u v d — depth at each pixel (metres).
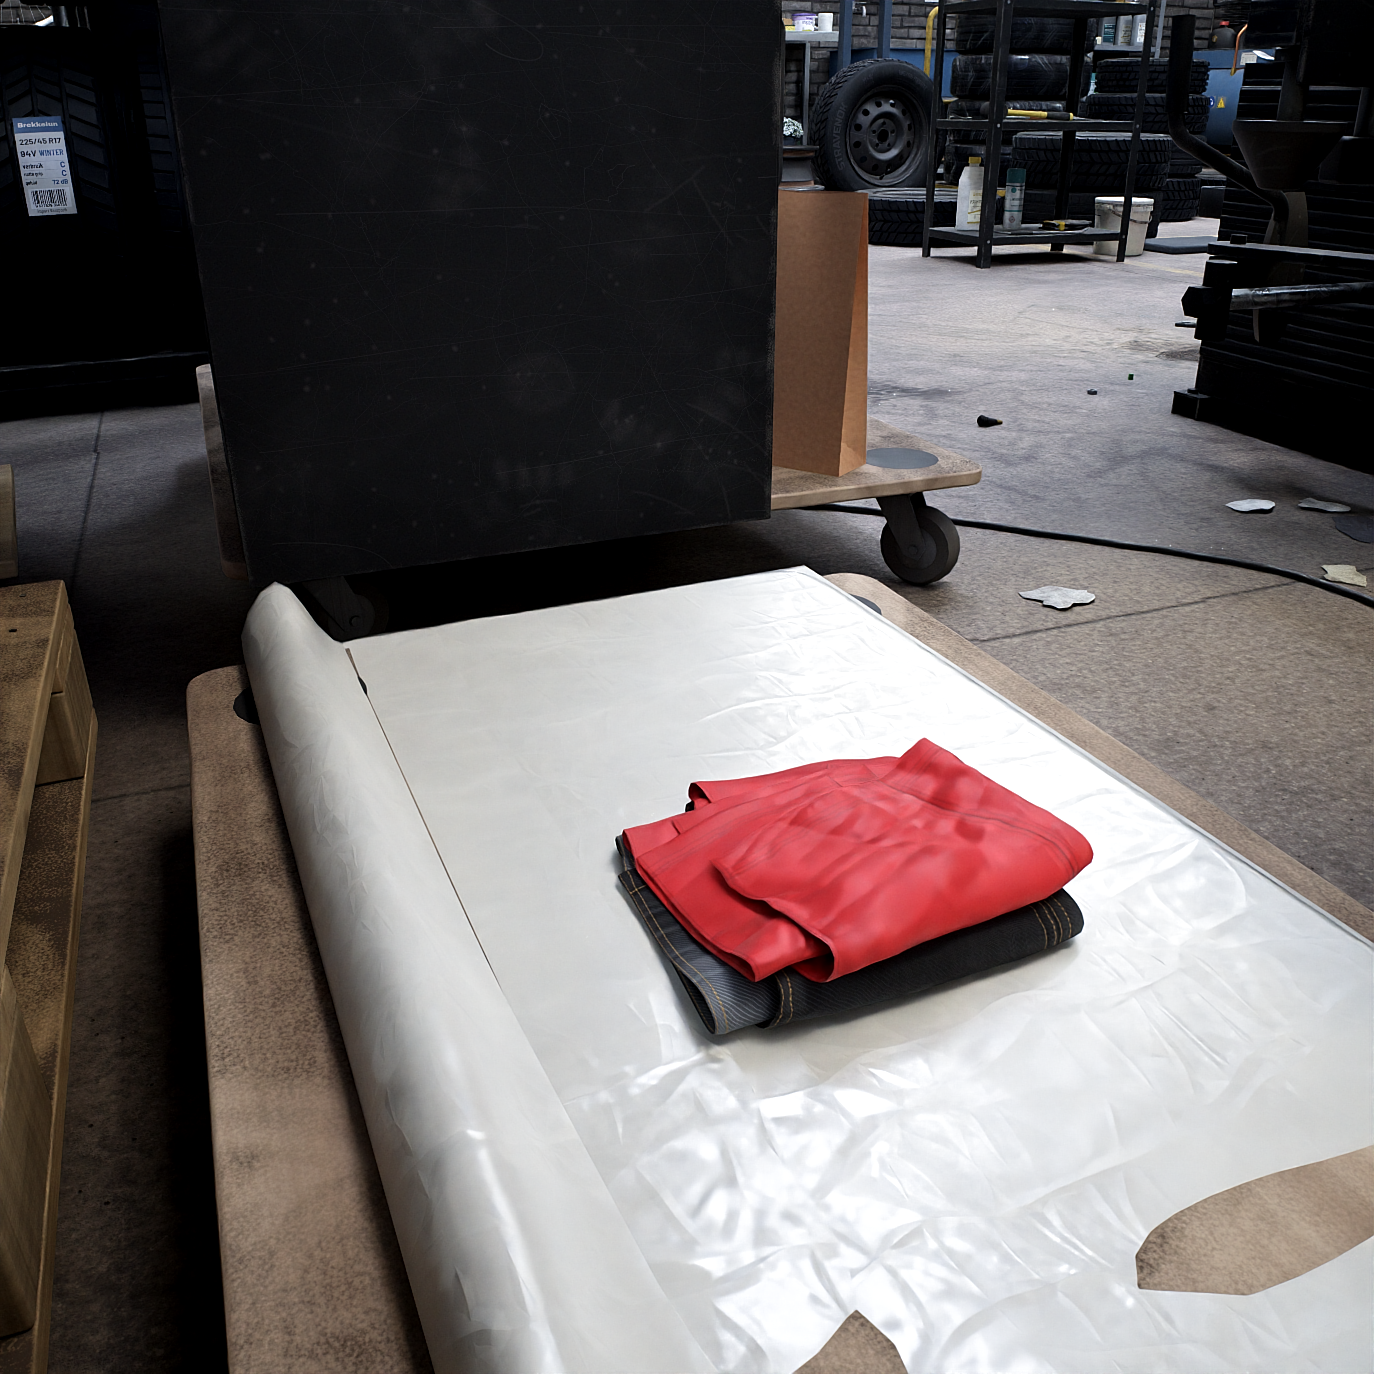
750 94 0.995
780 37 0.985
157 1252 0.588
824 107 5.205
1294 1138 0.466
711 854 0.609
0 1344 0.517
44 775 0.952
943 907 0.533
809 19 6.813
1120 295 3.497
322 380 0.963
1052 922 0.565
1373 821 0.936
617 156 0.977
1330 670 1.186
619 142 0.973
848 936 0.508
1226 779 0.997
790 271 1.260
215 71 0.849
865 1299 0.406
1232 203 1.954
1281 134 1.240
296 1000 0.546
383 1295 0.408
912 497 1.389
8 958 0.760
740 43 0.975
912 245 4.660
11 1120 0.552
